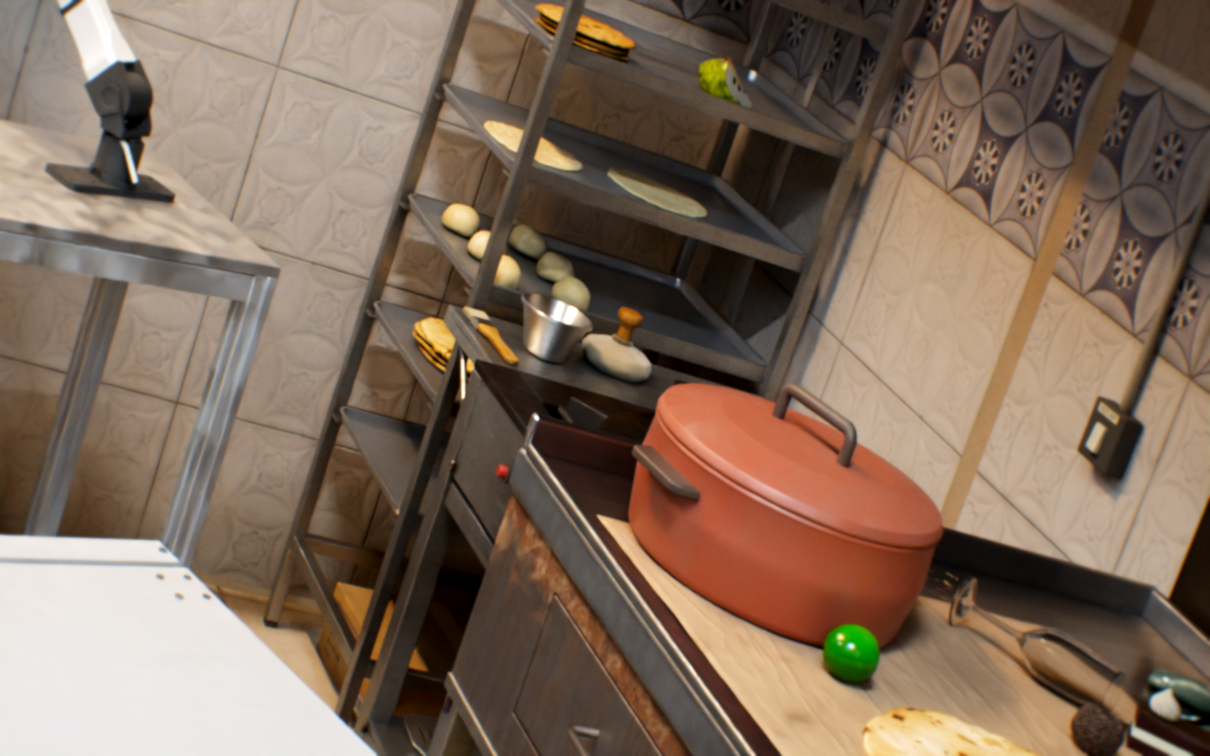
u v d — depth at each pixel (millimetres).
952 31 4144
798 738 2437
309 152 4538
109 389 4556
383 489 4288
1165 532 3402
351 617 4547
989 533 3769
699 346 4295
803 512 2636
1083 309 3669
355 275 4651
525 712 2796
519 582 2878
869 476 2767
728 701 2456
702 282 4764
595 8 4640
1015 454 3750
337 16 4470
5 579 2239
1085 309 3665
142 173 3625
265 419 4684
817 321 4351
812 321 4366
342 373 4563
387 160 4596
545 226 4754
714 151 4683
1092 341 3635
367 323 4537
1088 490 3573
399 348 4353
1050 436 3680
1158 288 3521
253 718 2188
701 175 4651
